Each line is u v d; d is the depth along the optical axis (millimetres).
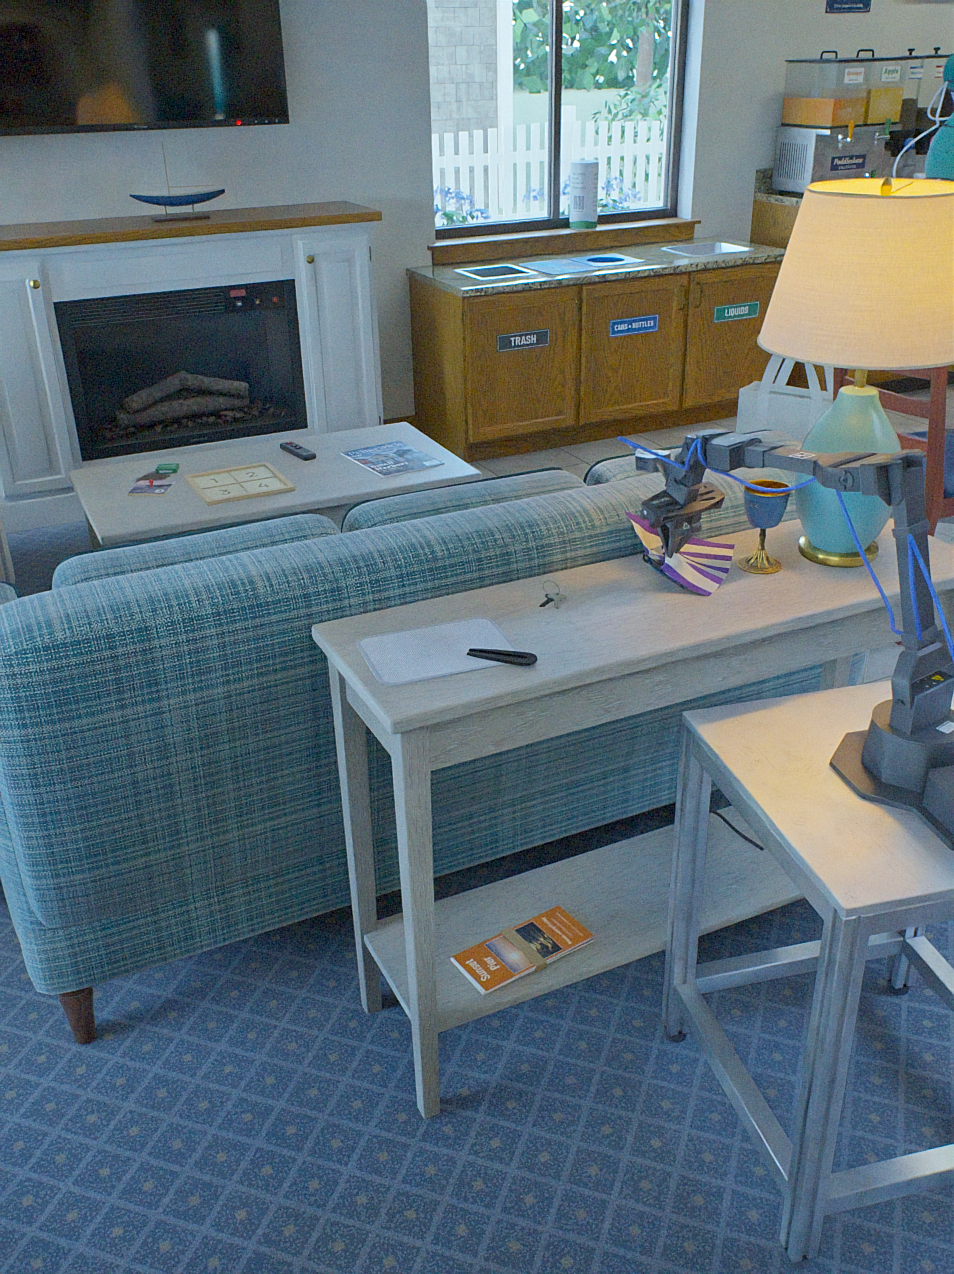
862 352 1728
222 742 1884
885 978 2212
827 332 1745
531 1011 2153
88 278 4127
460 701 1606
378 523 2024
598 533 2033
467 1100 1977
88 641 1709
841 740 1711
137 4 4107
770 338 1838
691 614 1833
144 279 4208
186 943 2070
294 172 4639
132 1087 2018
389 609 1872
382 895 2455
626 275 4822
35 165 4244
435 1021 1858
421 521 1990
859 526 1930
